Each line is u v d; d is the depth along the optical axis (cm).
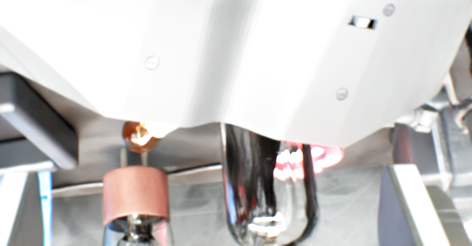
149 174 55.0
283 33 30.1
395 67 31.6
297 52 30.1
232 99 30.8
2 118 51.5
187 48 28.2
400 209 19.7
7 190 20.0
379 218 21.9
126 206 53.9
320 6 29.6
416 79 32.5
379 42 30.7
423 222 19.0
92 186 61.5
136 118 28.7
